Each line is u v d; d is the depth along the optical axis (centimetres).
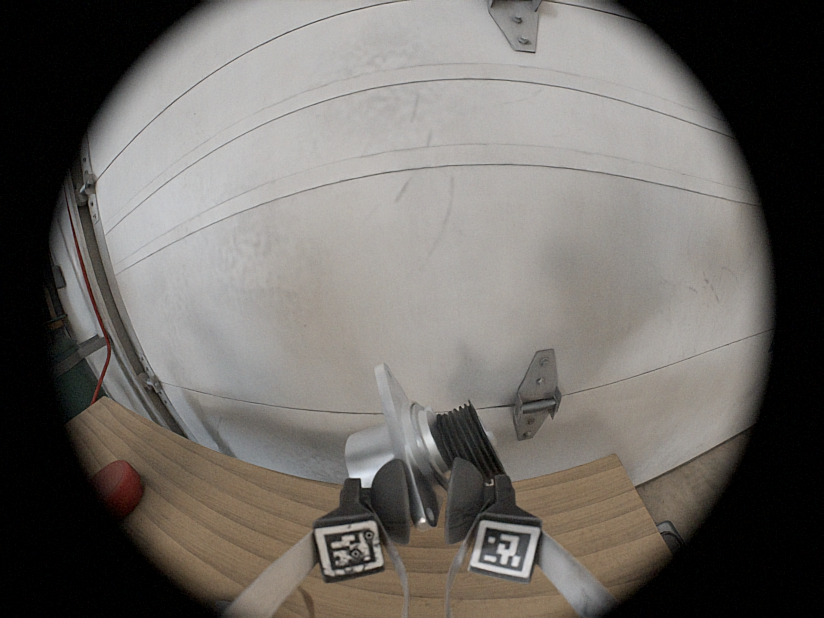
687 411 32.0
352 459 11.0
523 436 33.9
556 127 18.6
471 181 22.1
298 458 41.9
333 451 39.1
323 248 25.8
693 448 38.5
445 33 15.5
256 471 18.9
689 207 18.3
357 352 30.3
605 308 25.4
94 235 28.5
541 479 16.0
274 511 14.8
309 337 30.1
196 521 11.6
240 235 25.8
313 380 32.8
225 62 16.4
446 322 27.8
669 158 16.6
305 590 8.6
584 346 27.6
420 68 17.6
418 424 11.4
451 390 31.3
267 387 34.6
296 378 33.0
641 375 28.8
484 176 21.8
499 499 6.0
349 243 25.4
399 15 14.7
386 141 21.2
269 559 10.4
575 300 25.5
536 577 8.3
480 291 26.2
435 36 15.7
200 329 32.1
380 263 26.0
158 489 13.3
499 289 25.9
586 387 30.1
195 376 37.1
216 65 16.4
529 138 19.6
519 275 25.2
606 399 30.8
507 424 33.3
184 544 9.3
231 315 30.3
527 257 24.4
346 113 20.2
